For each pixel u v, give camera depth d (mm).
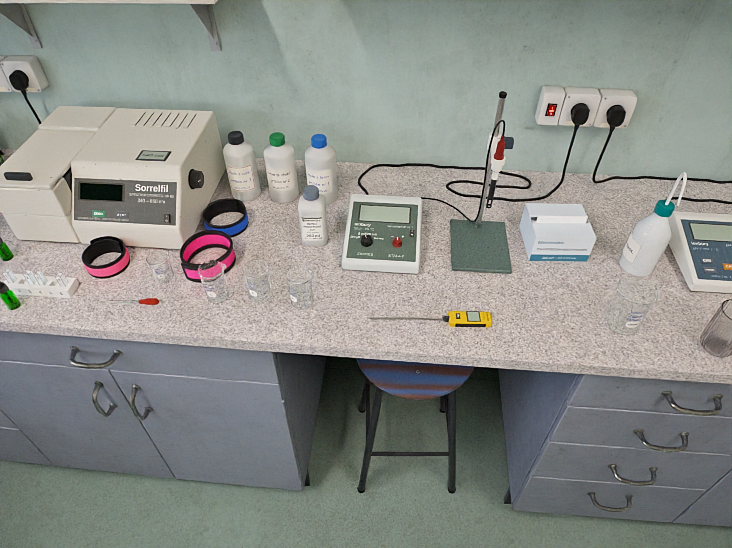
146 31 1249
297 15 1191
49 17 1244
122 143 1201
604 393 1064
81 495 1666
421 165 1434
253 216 1290
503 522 1598
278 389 1171
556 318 1052
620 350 994
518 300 1087
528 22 1153
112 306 1086
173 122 1266
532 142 1361
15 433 1487
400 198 1224
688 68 1187
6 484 1691
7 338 1135
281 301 1091
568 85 1245
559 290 1106
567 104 1235
